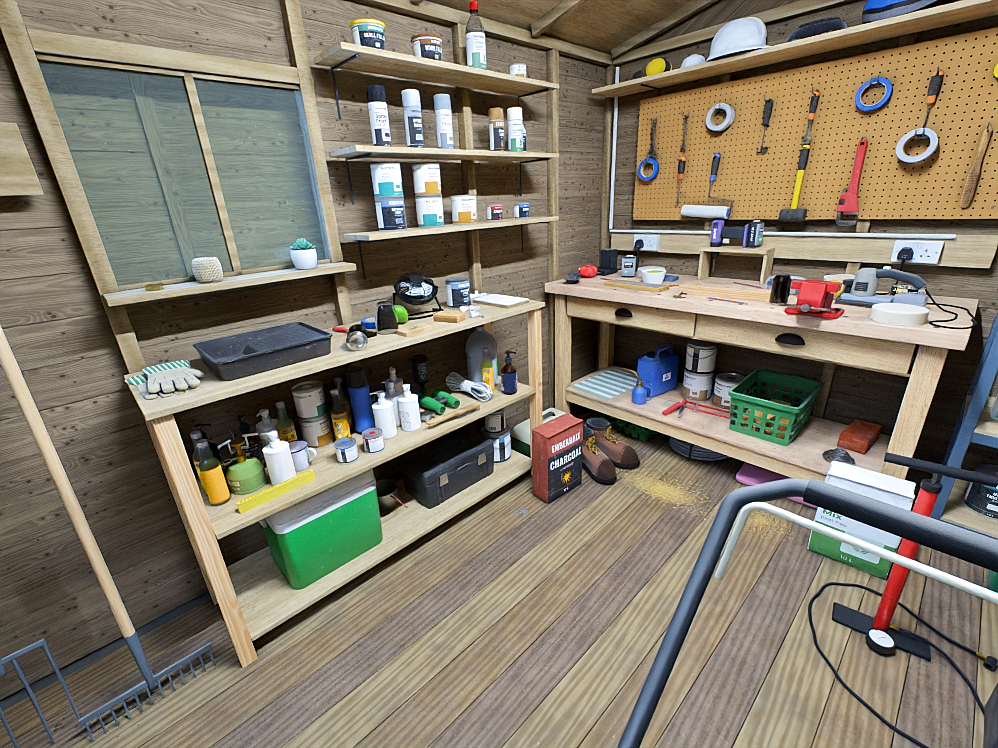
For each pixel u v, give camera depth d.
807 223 2.126
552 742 1.180
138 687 1.301
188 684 1.372
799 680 1.297
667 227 2.609
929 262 1.800
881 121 1.800
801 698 1.251
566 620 1.517
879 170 1.845
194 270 1.345
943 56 1.637
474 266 2.177
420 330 1.603
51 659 1.235
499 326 2.456
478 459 2.067
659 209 2.545
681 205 2.452
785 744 1.151
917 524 0.455
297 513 1.480
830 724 1.189
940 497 1.708
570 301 2.507
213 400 1.163
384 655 1.430
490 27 1.928
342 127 1.649
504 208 2.282
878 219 1.941
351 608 1.604
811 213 2.049
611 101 2.594
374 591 1.669
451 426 1.793
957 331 1.412
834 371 2.195
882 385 2.096
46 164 1.165
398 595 1.647
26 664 1.378
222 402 1.586
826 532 0.422
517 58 2.119
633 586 1.634
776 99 2.022
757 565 1.697
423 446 2.280
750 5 2.047
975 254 1.727
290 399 1.752
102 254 1.246
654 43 2.339
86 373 1.316
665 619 1.502
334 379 1.743
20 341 1.207
